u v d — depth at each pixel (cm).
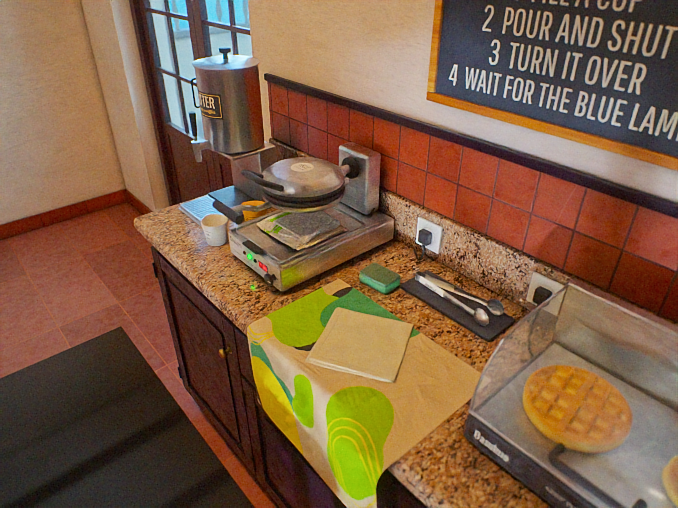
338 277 135.5
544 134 106.6
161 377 224.4
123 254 311.0
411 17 121.9
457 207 130.9
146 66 285.5
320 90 156.0
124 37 277.0
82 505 94.0
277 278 126.7
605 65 91.1
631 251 100.1
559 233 111.0
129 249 316.0
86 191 350.5
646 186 94.6
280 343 113.3
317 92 156.4
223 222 150.9
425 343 113.5
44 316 259.9
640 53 86.1
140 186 339.2
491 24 105.2
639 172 94.6
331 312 122.7
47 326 253.3
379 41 132.4
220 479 98.9
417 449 90.1
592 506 73.3
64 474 99.5
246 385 142.9
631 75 88.4
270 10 163.1
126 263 302.5
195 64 145.3
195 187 300.7
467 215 129.3
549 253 114.7
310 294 128.9
